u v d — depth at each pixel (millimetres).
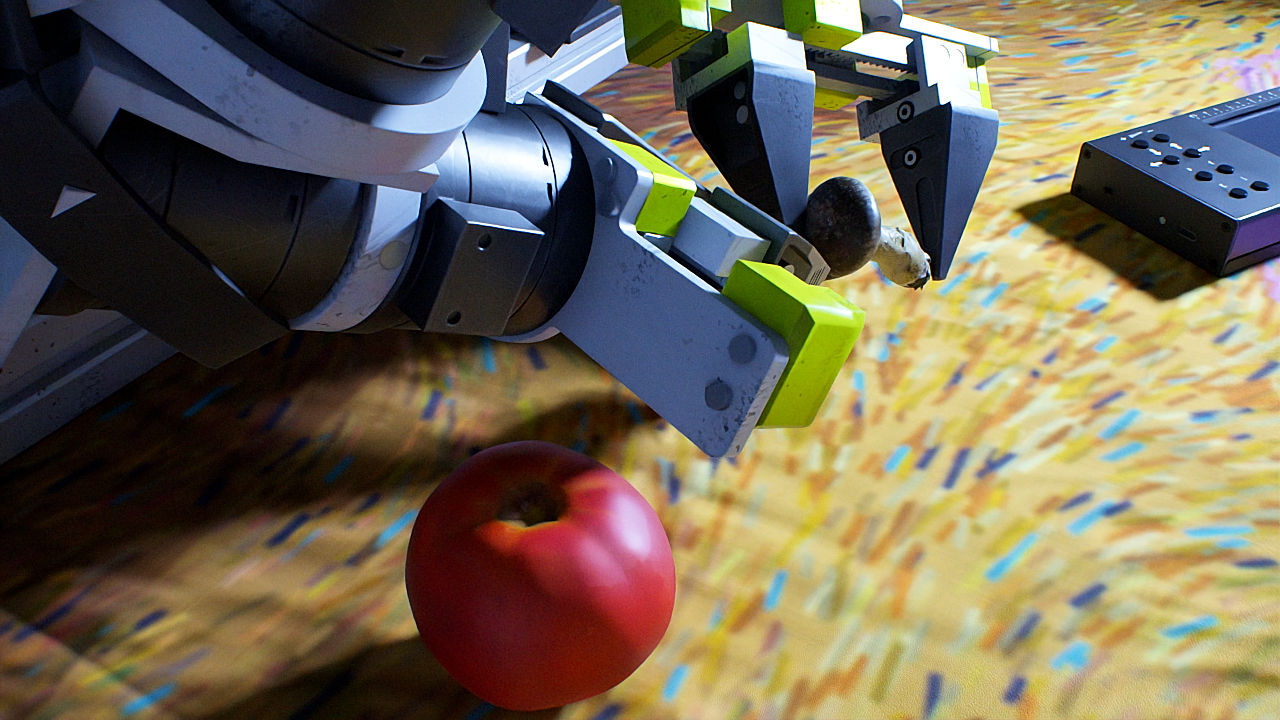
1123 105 572
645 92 584
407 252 223
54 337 357
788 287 234
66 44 166
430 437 367
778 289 231
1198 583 318
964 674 293
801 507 342
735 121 367
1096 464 357
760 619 307
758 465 357
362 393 386
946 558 325
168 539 331
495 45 238
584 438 367
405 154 188
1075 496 346
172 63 168
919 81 411
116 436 368
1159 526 336
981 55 444
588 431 370
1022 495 346
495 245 226
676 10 342
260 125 173
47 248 177
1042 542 330
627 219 255
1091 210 486
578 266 258
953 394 386
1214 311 426
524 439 367
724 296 239
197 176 189
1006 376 394
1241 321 420
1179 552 327
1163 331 415
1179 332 415
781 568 322
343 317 228
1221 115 504
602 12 544
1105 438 367
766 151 354
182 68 168
